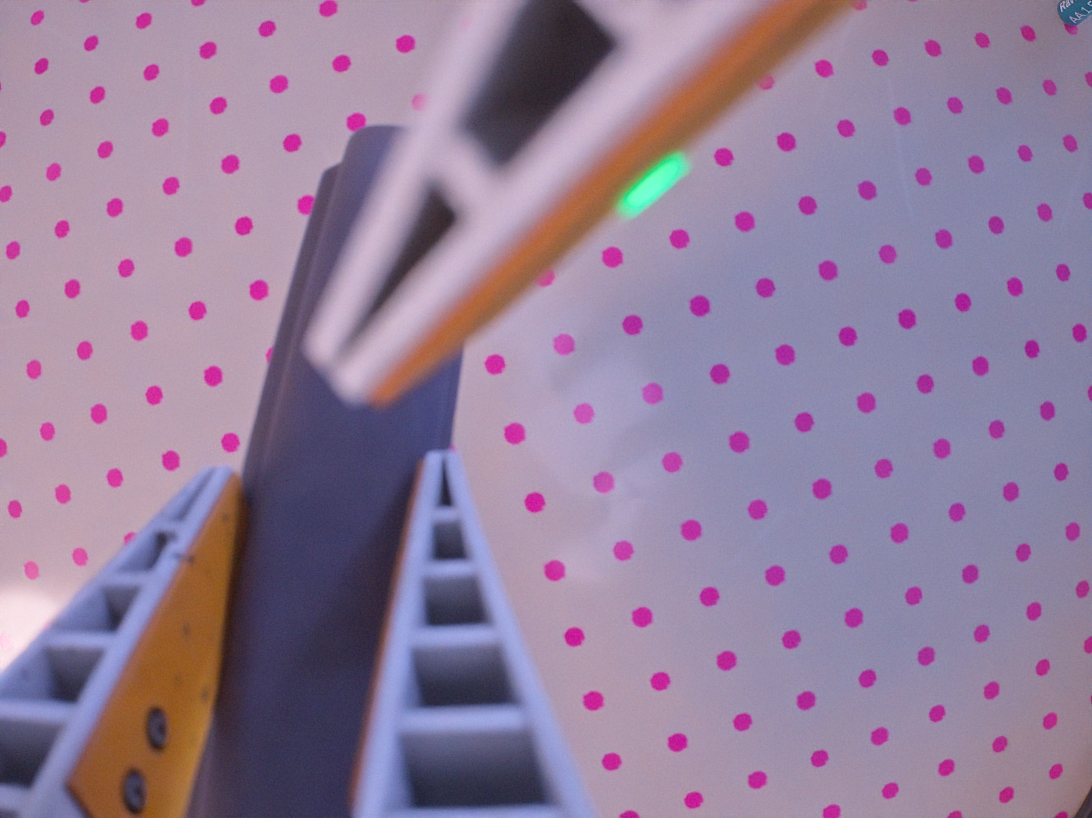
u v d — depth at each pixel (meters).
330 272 0.121
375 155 0.132
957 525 0.341
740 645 0.339
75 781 0.061
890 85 0.345
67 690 0.079
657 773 0.338
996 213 0.344
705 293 0.342
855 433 0.341
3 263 0.339
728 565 0.340
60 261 0.339
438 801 0.070
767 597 0.340
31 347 0.338
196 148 0.341
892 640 0.340
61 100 0.341
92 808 0.062
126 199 0.340
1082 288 0.344
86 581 0.337
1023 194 0.345
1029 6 0.347
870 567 0.340
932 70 0.345
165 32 0.342
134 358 0.339
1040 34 0.346
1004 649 0.340
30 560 0.336
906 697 0.340
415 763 0.068
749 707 0.339
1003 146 0.345
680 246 0.342
